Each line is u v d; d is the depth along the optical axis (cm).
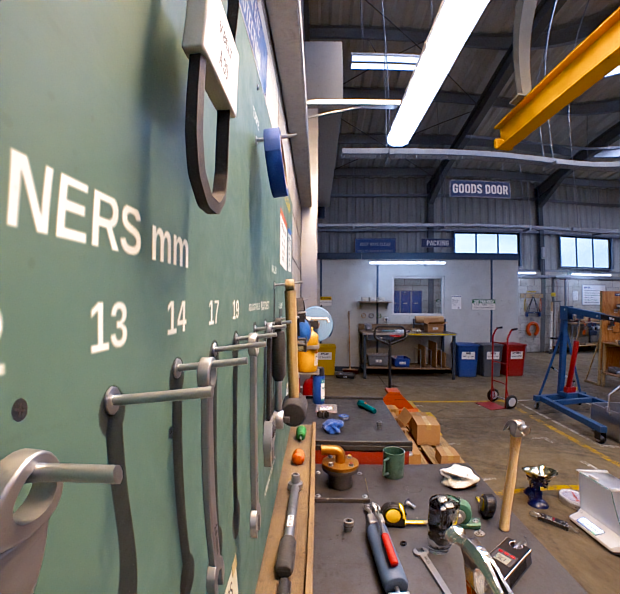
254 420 44.8
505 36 569.8
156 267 23.1
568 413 425.6
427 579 78.6
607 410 376.9
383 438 158.4
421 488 126.8
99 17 15.3
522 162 365.9
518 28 192.3
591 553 215.0
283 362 70.6
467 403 559.6
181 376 27.6
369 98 743.1
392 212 1125.5
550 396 505.8
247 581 50.8
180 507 26.5
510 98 731.2
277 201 92.4
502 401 563.6
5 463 8.5
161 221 23.8
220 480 38.6
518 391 621.7
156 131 22.6
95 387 16.4
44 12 12.6
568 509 250.1
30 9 12.2
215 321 36.6
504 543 85.8
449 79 694.2
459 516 97.3
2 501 8.0
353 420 182.0
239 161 47.4
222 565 27.3
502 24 550.8
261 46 73.4
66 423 14.0
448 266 804.0
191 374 29.8
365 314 799.3
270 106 94.0
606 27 144.0
